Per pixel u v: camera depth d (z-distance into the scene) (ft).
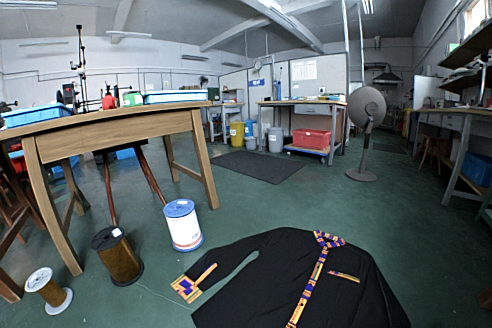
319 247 2.404
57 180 3.352
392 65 14.967
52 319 0.879
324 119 7.588
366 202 3.469
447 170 4.537
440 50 5.840
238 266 2.196
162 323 1.294
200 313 1.469
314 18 13.554
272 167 6.118
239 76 10.565
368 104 4.089
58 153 1.485
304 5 10.479
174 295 1.678
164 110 2.605
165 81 19.030
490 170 1.905
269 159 7.051
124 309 1.348
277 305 1.560
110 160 7.559
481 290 0.799
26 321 0.700
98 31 10.788
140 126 2.354
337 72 6.473
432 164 5.344
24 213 1.783
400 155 6.887
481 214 1.692
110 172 6.158
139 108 2.179
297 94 8.204
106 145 2.002
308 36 16.592
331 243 2.436
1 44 4.947
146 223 3.103
